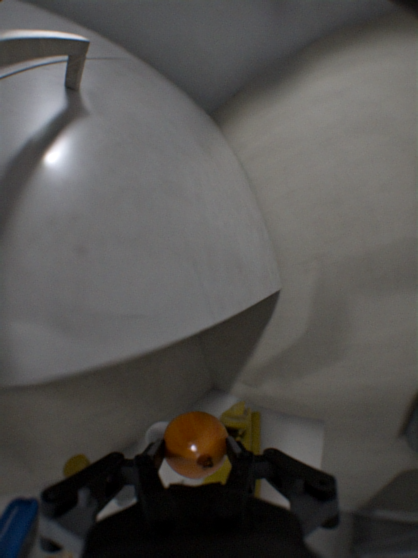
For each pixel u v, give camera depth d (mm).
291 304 258
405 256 78
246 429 200
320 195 184
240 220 143
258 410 284
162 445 52
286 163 217
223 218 110
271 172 250
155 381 301
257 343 320
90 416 125
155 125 60
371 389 101
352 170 118
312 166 177
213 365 451
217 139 204
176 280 60
